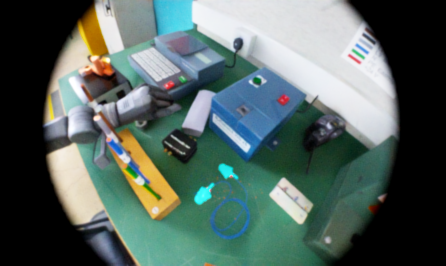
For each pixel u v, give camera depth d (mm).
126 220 313
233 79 634
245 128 344
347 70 446
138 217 321
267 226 344
